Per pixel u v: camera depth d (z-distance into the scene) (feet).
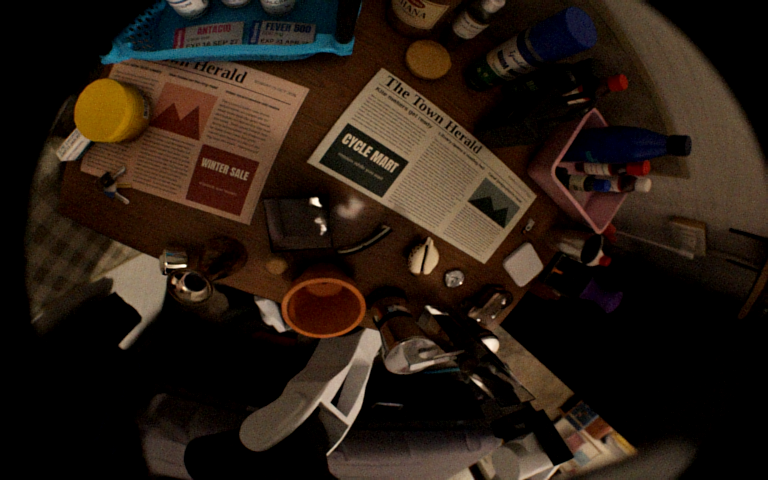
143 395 2.047
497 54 0.767
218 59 0.692
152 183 0.833
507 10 0.759
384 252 1.309
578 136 1.102
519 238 1.542
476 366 0.947
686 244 1.557
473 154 1.211
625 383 1.792
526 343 2.995
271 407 1.163
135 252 1.761
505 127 0.934
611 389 1.872
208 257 0.873
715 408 1.012
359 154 1.063
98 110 0.515
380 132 1.046
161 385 2.055
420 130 1.090
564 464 8.952
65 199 0.681
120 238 0.863
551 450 0.825
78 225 0.946
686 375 1.364
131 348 2.205
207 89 0.758
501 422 1.070
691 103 0.640
